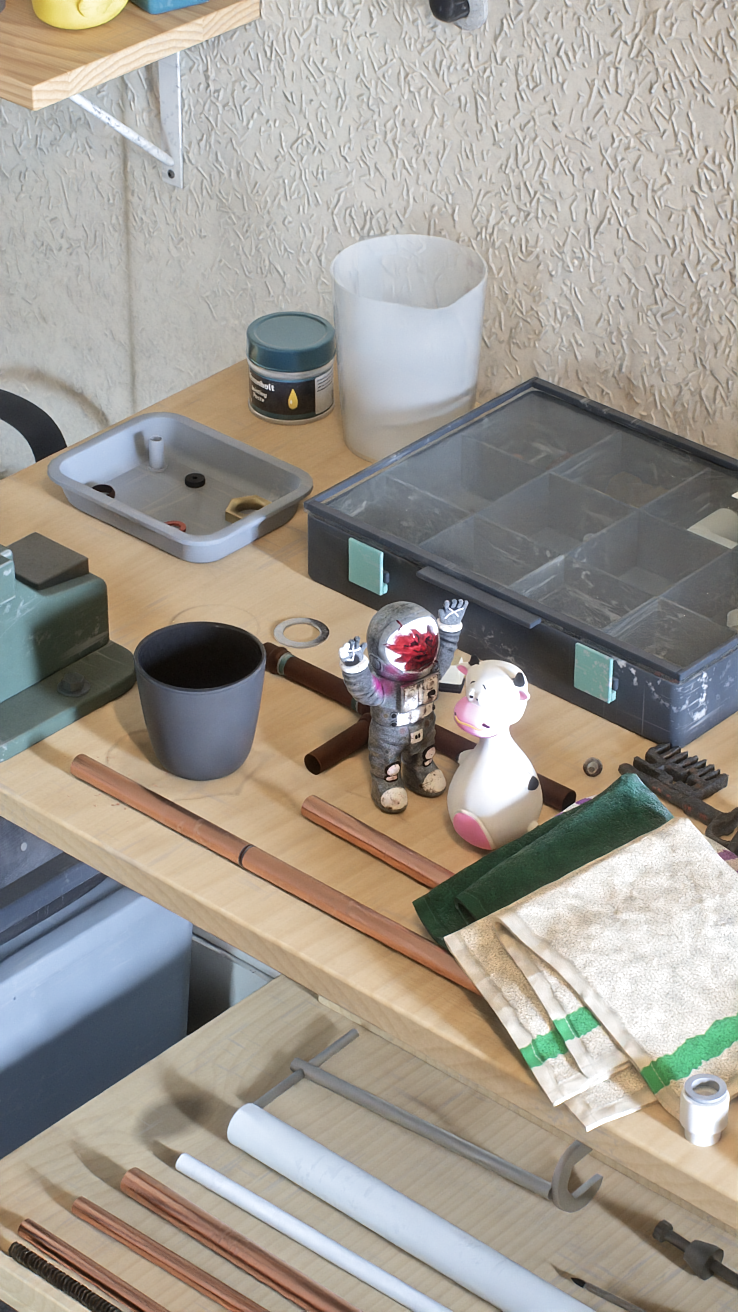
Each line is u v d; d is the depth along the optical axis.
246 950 2.252
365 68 2.797
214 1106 2.990
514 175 2.734
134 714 2.440
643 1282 2.813
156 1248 2.822
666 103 2.603
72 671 2.460
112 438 2.704
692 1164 2.052
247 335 2.769
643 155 2.638
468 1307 2.788
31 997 3.096
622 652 2.396
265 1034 3.070
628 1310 2.774
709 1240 2.854
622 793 2.240
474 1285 2.781
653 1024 2.108
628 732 2.424
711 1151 2.062
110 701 2.451
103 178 3.063
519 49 2.679
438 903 2.222
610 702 2.423
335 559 2.558
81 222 3.107
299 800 2.355
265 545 2.629
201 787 2.367
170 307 3.072
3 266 3.206
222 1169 2.923
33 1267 2.821
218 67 2.910
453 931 2.209
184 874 2.285
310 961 2.212
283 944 2.225
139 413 2.796
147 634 2.526
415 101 2.774
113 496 2.674
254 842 2.315
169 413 2.733
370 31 2.777
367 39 2.783
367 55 2.790
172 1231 2.860
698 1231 2.863
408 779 2.359
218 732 2.336
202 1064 3.036
